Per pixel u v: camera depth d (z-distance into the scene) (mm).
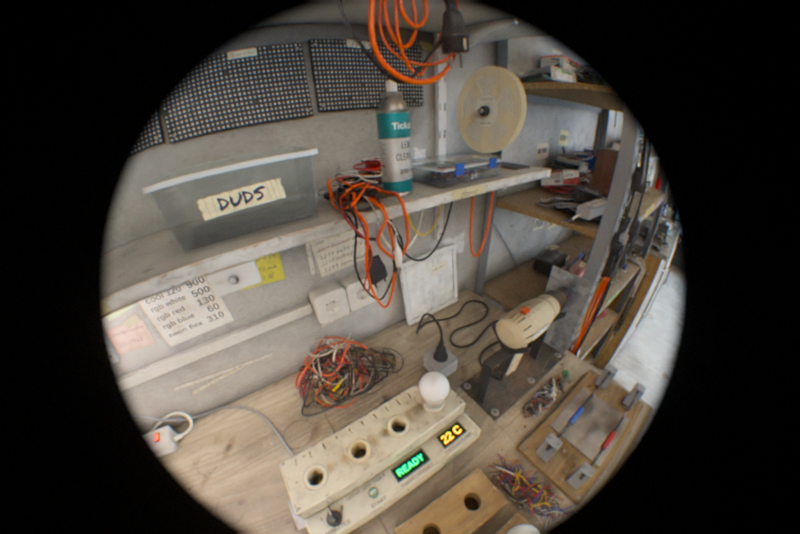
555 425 521
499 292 1001
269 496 452
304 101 439
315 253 600
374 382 648
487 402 600
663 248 1136
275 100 413
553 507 388
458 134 672
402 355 747
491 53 607
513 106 462
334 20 379
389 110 351
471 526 371
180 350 515
